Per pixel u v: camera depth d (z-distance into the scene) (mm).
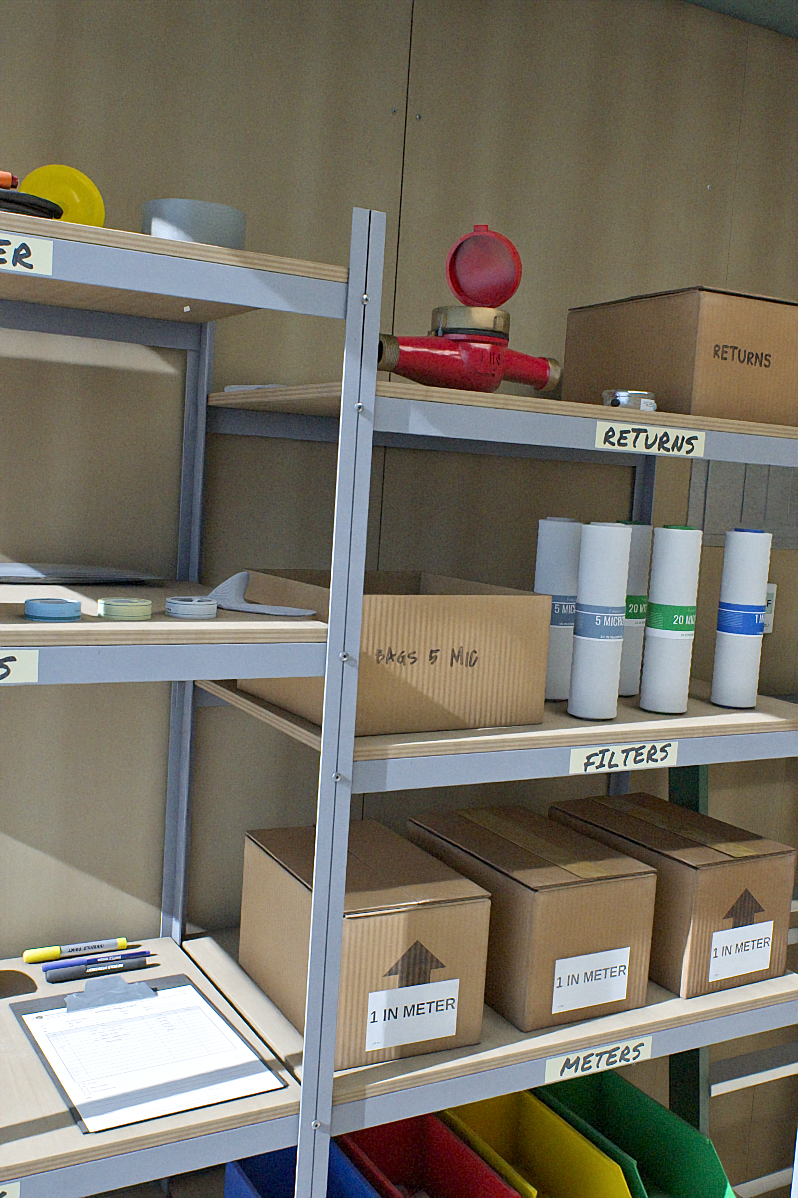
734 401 1540
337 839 1263
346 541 1227
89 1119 1211
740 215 2094
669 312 1550
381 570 1821
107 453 1593
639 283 2001
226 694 1548
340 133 1705
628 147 1958
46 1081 1287
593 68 1906
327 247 1715
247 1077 1315
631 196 1972
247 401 1494
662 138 1990
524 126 1855
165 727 1679
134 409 1605
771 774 2297
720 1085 2013
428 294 1806
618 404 1464
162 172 1586
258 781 1760
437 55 1767
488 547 1913
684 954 1601
